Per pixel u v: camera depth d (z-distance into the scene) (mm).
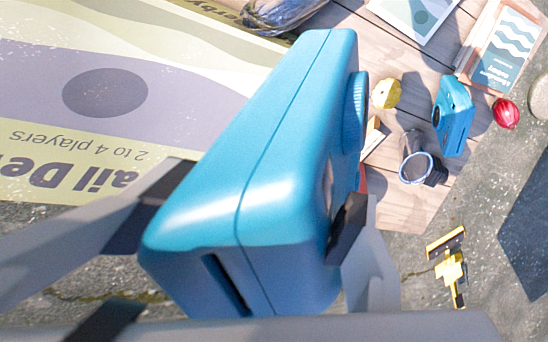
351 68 140
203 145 284
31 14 215
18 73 216
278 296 76
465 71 430
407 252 1385
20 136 222
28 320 759
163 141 267
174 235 53
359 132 115
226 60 281
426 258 1455
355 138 114
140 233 60
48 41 221
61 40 224
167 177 66
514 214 1766
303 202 66
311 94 97
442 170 479
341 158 112
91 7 229
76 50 229
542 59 1646
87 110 238
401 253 1367
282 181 65
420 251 1426
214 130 286
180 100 268
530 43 468
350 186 132
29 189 230
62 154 236
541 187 1867
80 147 240
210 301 64
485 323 72
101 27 234
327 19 376
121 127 251
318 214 75
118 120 249
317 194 72
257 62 295
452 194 1470
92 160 245
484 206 1613
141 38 247
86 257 54
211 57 275
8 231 714
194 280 59
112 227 56
